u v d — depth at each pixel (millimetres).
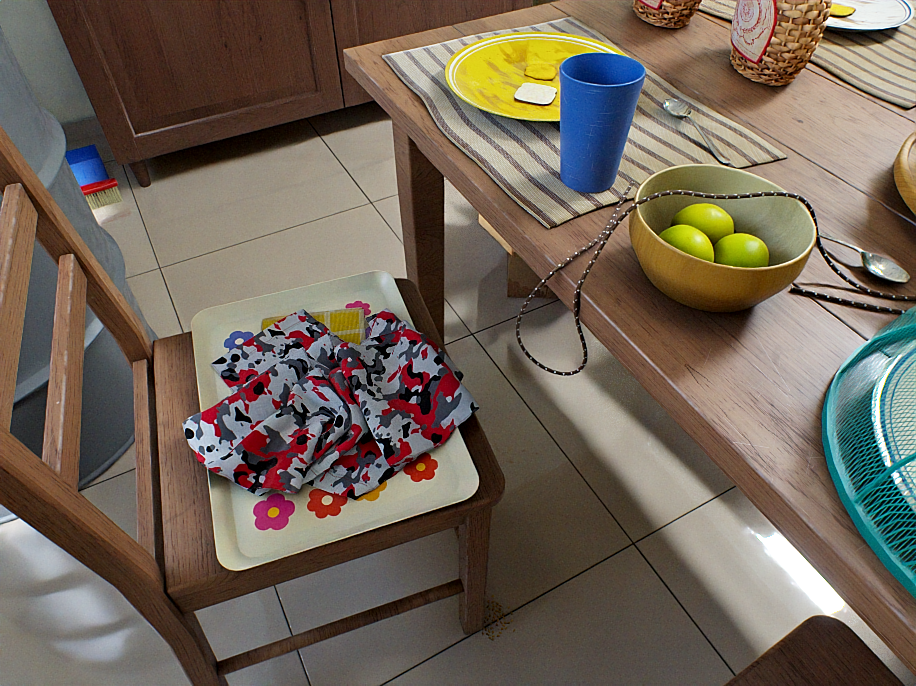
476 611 1044
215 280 1717
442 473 798
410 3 1983
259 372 895
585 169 651
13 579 1179
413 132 792
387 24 1991
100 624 1125
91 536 593
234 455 767
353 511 763
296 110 2029
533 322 1607
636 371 546
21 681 1065
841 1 998
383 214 1905
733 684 640
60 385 649
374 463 804
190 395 884
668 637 1105
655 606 1140
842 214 652
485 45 879
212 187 2003
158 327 1602
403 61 881
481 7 2102
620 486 1299
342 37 1950
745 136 747
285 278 1721
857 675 645
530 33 896
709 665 1075
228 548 726
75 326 726
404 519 760
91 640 1107
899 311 556
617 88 586
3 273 610
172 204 1945
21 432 1151
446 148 739
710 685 1055
